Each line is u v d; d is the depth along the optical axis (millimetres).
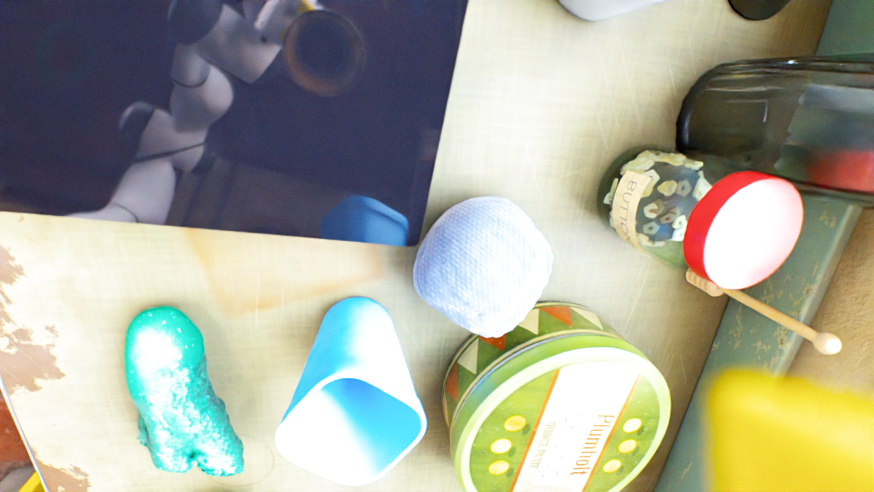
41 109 161
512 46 230
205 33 151
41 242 225
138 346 219
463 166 252
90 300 242
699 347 348
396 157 195
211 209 201
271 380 285
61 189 184
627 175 243
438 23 159
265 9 148
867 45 233
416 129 187
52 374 255
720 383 337
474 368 269
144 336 219
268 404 292
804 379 288
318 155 189
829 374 272
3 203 185
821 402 276
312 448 200
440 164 249
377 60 165
